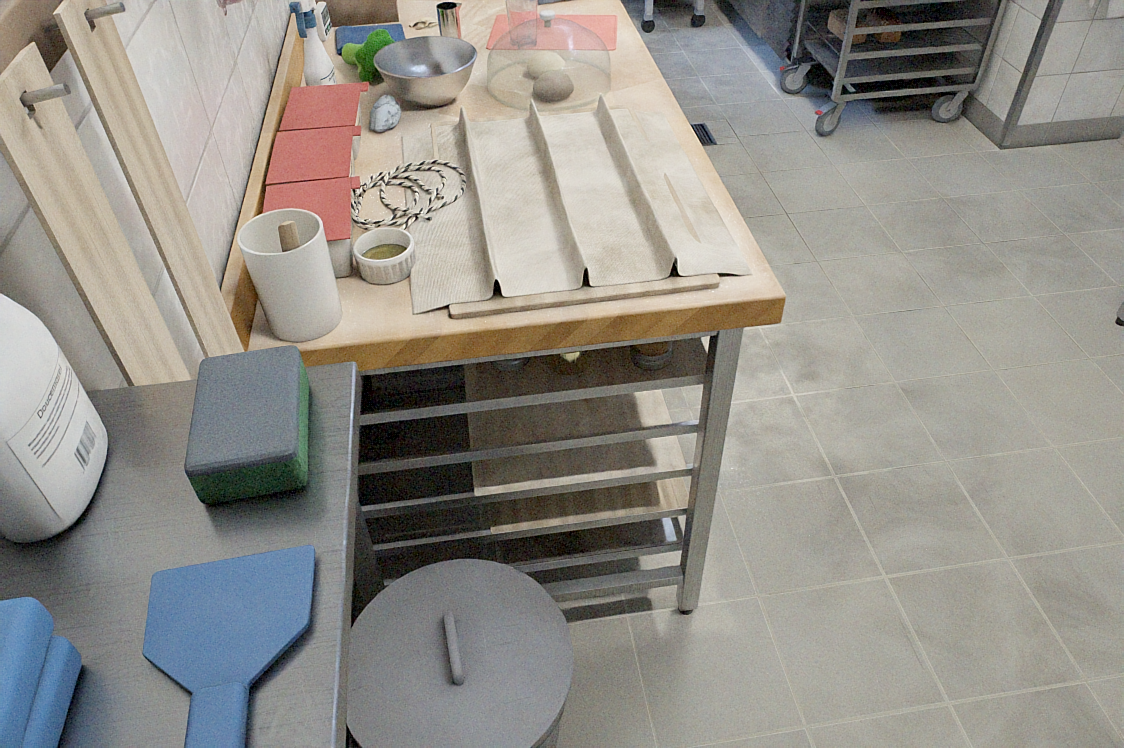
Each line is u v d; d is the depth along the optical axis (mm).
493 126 1594
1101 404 2288
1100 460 2141
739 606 1849
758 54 4072
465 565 1436
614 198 1395
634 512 1634
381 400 2131
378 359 1178
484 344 1190
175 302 973
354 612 1854
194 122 1122
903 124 3512
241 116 1371
